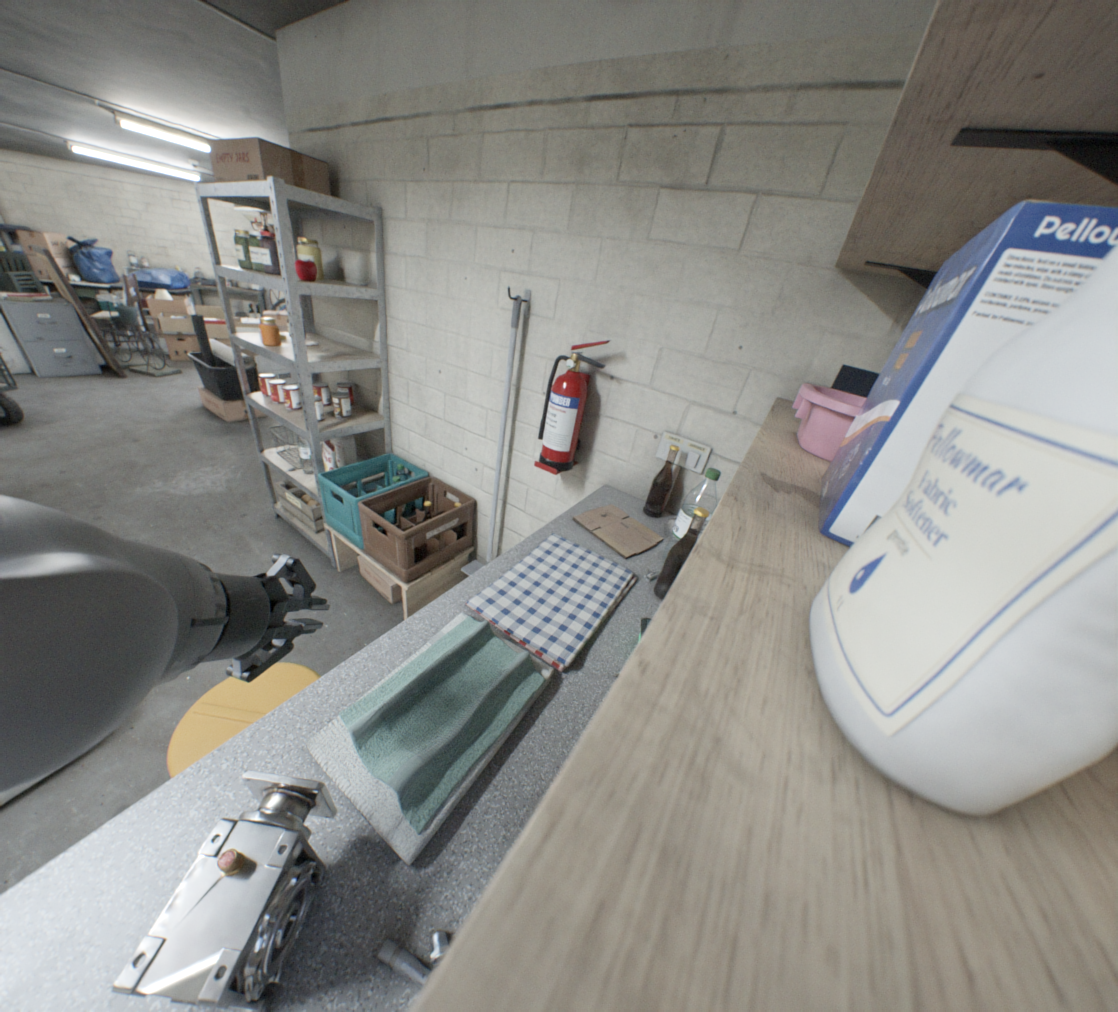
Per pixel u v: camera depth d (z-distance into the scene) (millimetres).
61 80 2096
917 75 208
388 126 1233
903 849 99
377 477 1960
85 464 2310
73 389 3283
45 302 3257
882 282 726
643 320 1023
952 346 194
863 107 647
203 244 6002
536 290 1165
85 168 5049
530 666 576
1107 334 79
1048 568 81
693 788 107
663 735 120
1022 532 86
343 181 1444
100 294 5831
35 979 265
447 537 1737
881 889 90
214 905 252
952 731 97
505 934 75
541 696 575
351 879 357
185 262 6035
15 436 2447
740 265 852
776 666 153
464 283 1305
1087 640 79
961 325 189
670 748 116
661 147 846
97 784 996
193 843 355
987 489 97
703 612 175
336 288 1376
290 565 363
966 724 95
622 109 858
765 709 134
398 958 308
